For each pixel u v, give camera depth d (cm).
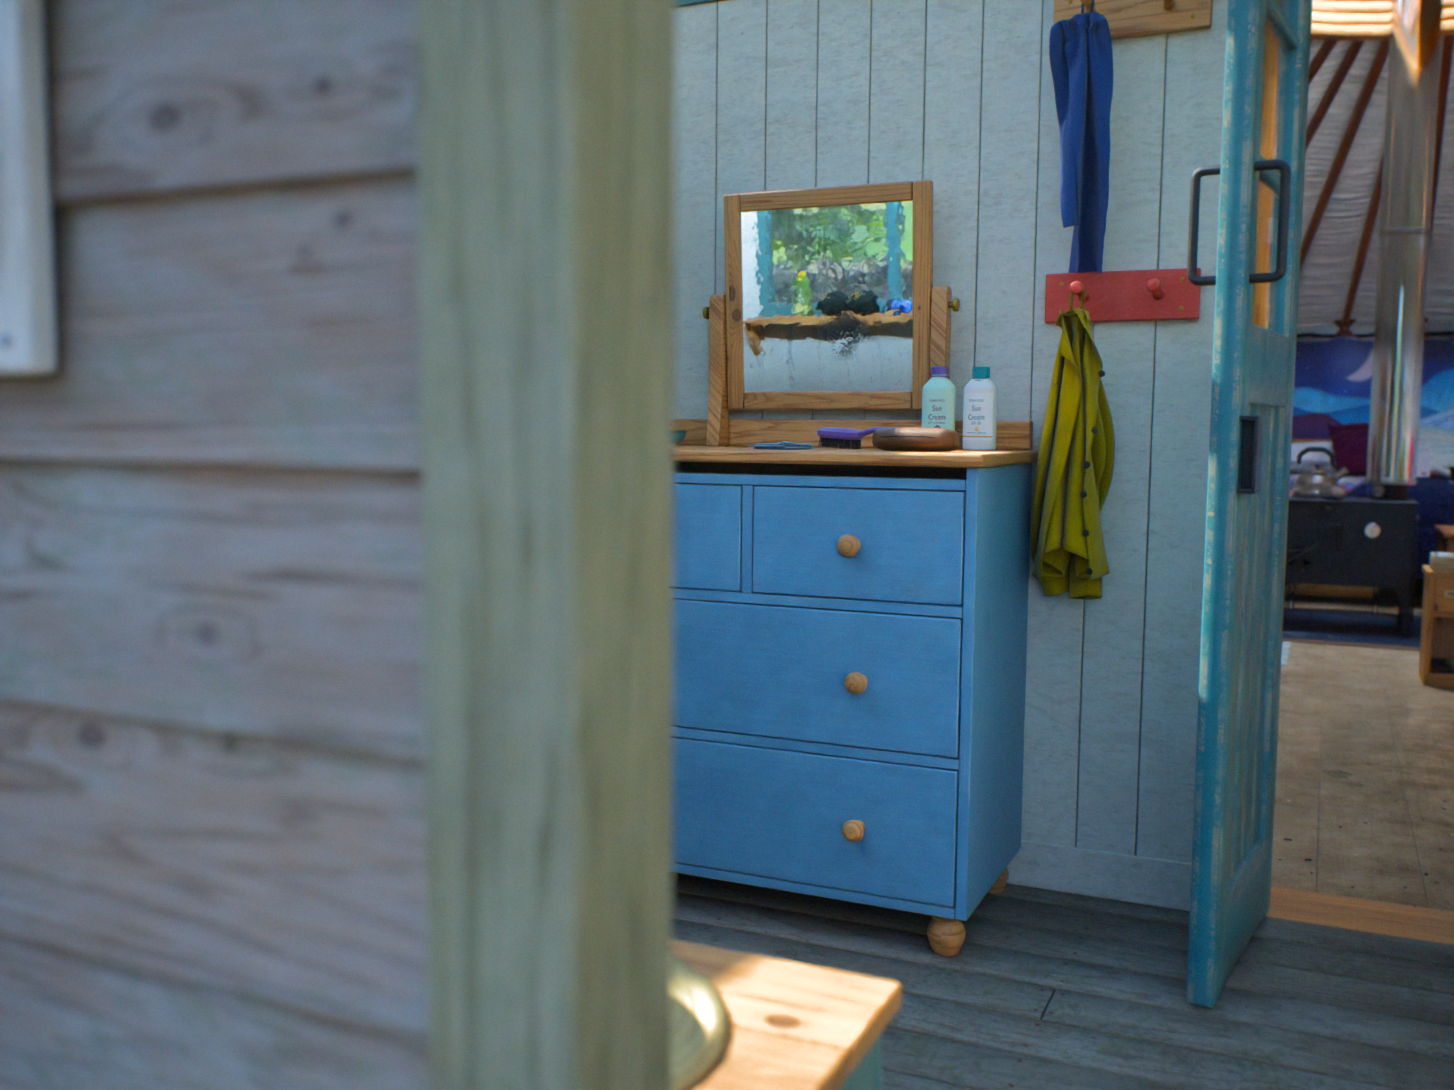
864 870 221.0
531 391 48.6
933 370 236.8
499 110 48.2
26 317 60.5
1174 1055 184.8
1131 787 243.4
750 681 227.1
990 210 246.0
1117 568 241.4
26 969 67.9
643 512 53.0
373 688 56.0
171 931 62.3
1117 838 245.3
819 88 258.1
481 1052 52.0
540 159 47.6
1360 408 835.4
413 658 55.2
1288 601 636.7
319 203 56.0
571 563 48.5
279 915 59.5
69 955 66.6
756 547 224.6
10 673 65.6
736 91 265.5
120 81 59.7
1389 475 571.2
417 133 52.7
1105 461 237.3
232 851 60.7
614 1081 53.0
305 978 58.9
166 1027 63.7
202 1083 62.8
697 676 231.4
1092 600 243.7
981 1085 175.9
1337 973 213.4
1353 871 262.9
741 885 252.0
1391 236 564.9
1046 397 244.3
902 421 252.9
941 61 247.6
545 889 50.1
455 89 48.9
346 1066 59.1
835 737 221.3
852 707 219.5
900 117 251.8
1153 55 231.8
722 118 267.2
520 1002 51.0
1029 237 243.3
